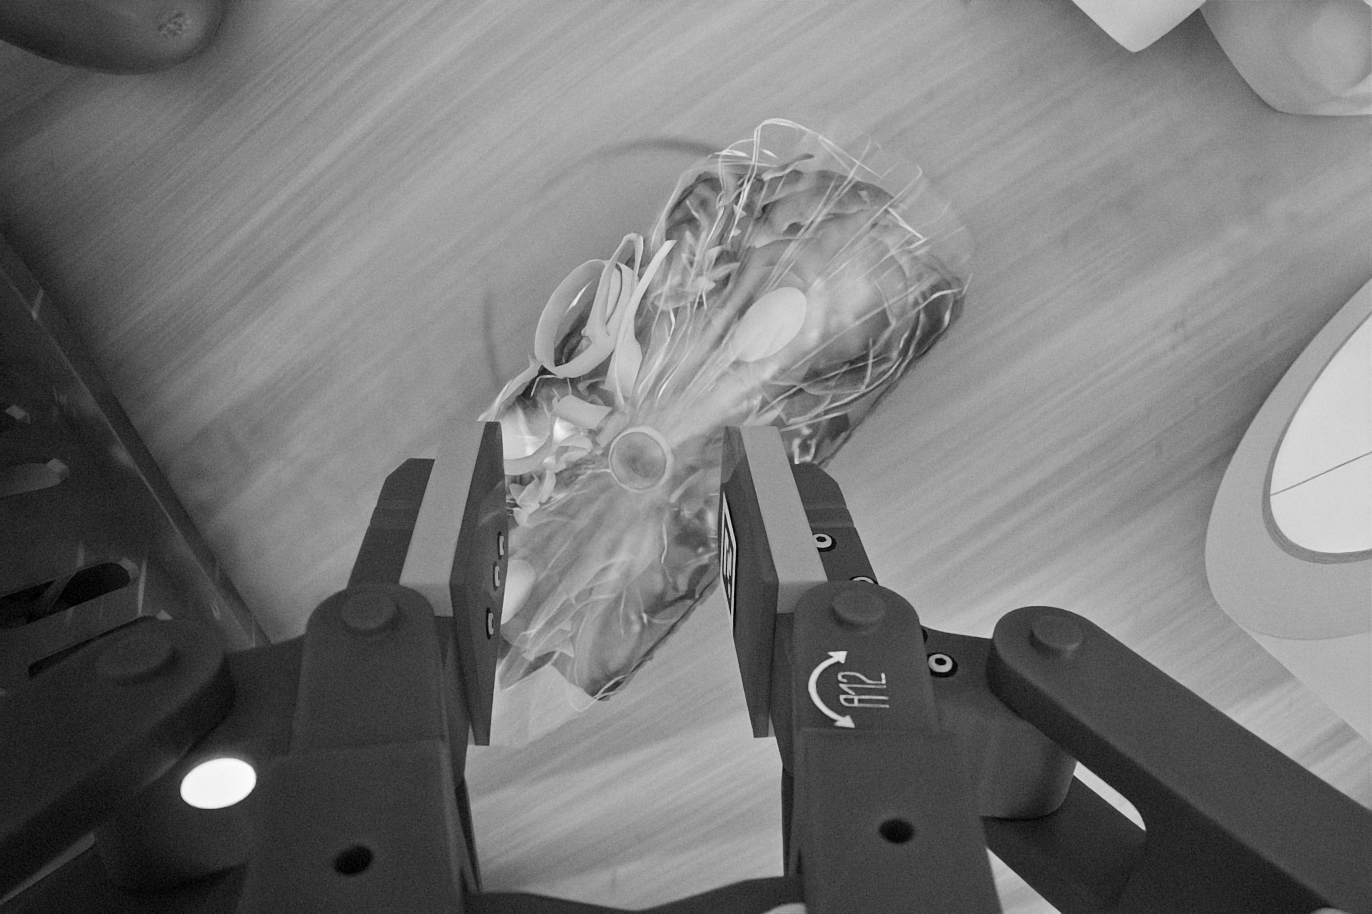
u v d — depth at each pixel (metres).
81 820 0.051
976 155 0.189
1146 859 0.077
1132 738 0.079
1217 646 0.202
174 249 0.177
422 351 0.184
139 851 0.059
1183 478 0.198
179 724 0.058
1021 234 0.191
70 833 0.051
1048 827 0.091
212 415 0.181
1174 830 0.074
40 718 0.054
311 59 0.176
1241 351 0.196
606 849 0.196
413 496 0.098
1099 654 0.089
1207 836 0.071
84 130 0.173
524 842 0.195
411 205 0.181
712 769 0.196
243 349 0.180
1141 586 0.199
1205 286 0.195
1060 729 0.082
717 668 0.194
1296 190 0.194
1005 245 0.191
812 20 0.185
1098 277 0.193
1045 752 0.088
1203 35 0.190
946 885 0.056
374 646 0.069
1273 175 0.194
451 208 0.182
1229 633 0.202
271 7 0.174
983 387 0.193
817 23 0.185
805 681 0.079
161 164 0.175
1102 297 0.193
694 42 0.183
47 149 0.173
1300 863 0.067
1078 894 0.084
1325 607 0.123
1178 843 0.074
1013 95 0.189
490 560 0.100
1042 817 0.093
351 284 0.182
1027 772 0.089
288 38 0.175
